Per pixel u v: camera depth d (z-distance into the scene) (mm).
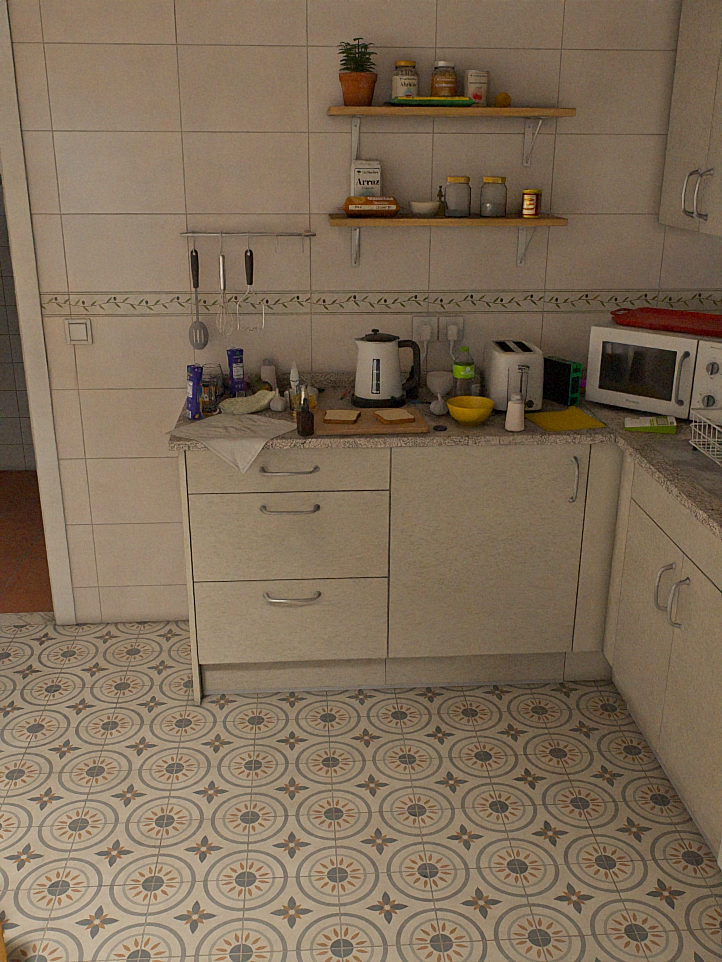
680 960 2079
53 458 3285
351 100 2822
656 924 2174
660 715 2560
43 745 2808
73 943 2114
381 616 2948
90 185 2998
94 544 3417
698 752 2318
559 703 3032
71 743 2818
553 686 3127
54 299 3111
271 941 2122
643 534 2661
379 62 2934
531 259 3176
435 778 2671
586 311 3250
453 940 2128
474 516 2854
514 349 2950
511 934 2145
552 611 2985
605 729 2899
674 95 2997
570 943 2121
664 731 2534
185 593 3508
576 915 2198
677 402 2822
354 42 2910
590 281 3215
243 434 2727
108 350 3181
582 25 2939
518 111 2803
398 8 2886
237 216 3062
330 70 2932
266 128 2977
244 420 2864
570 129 3042
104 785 2635
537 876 2315
